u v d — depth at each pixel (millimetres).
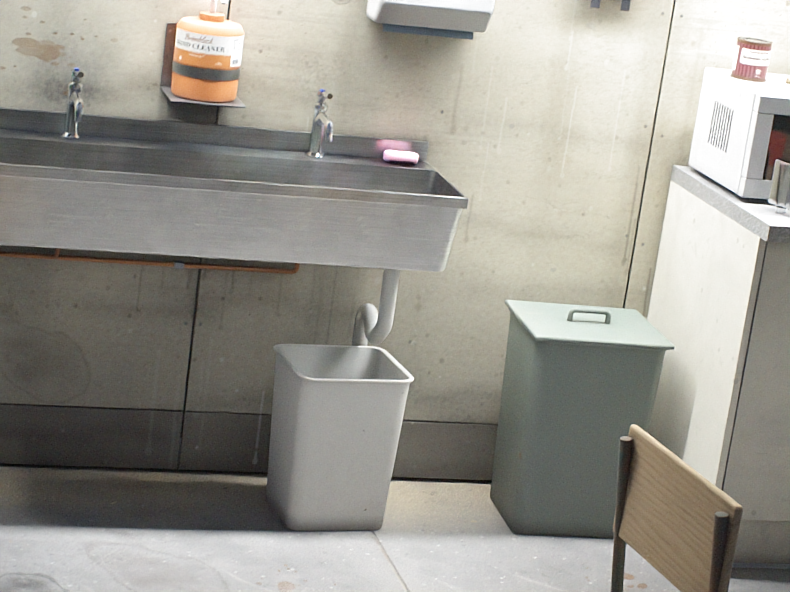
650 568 5267
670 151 5555
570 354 5241
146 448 5422
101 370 5333
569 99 5442
